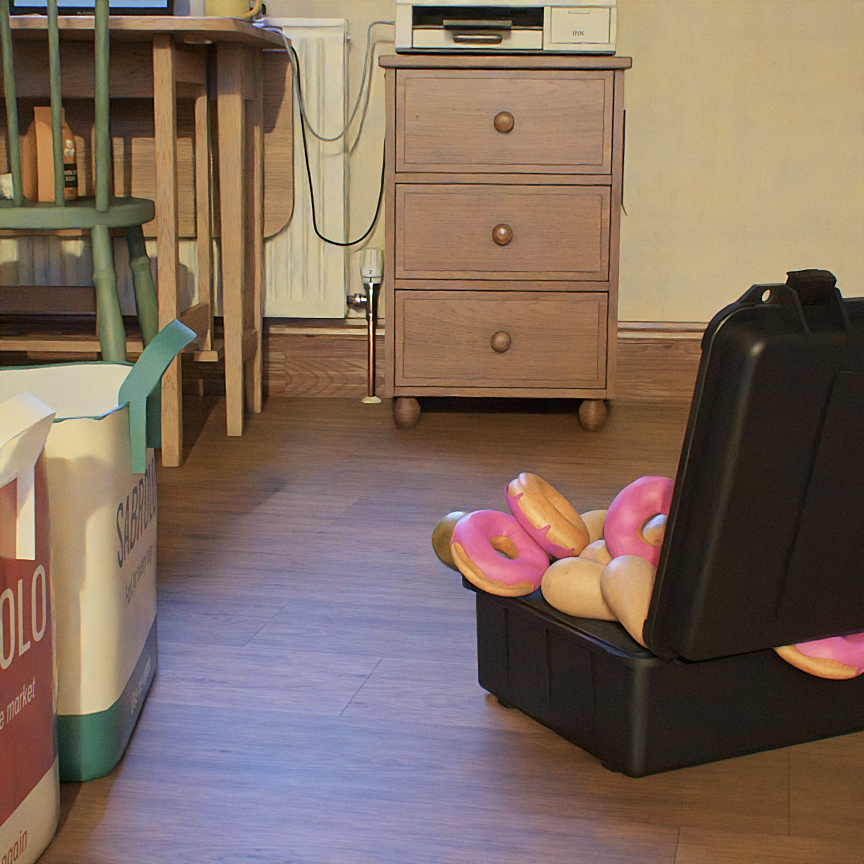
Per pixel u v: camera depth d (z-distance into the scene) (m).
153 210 2.793
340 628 1.981
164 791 1.499
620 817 1.451
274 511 2.566
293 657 1.874
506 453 3.026
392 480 2.793
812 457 1.390
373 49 3.504
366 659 1.869
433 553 2.326
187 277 3.500
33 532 1.266
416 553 2.326
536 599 1.673
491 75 3.095
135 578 1.641
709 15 3.470
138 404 1.569
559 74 3.091
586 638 1.534
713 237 3.550
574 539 1.669
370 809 1.464
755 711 1.566
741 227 3.545
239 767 1.556
